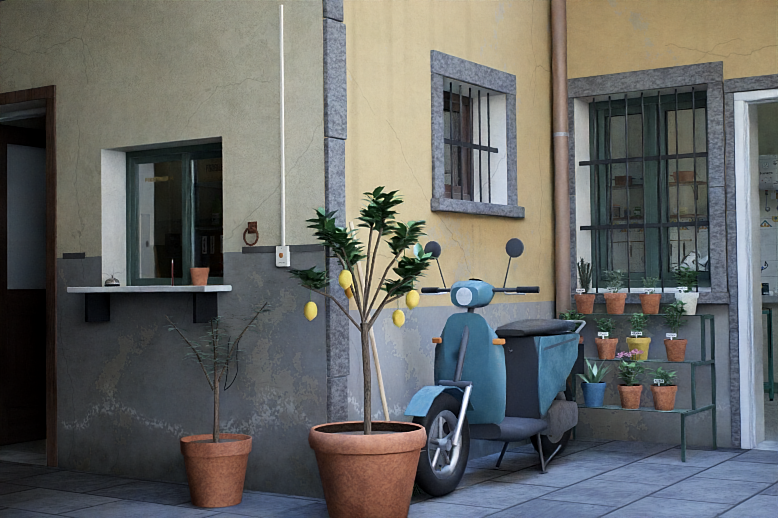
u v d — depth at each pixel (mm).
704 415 7077
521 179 7258
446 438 5547
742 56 6987
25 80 6748
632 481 5848
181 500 5475
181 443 5336
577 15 7603
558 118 7515
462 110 7156
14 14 6815
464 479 5965
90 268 6407
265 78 5722
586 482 5841
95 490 5783
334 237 4724
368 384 4954
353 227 5600
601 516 5002
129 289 5949
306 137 5571
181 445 5338
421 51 6287
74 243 6485
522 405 6121
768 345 9626
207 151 6252
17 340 7514
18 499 5558
